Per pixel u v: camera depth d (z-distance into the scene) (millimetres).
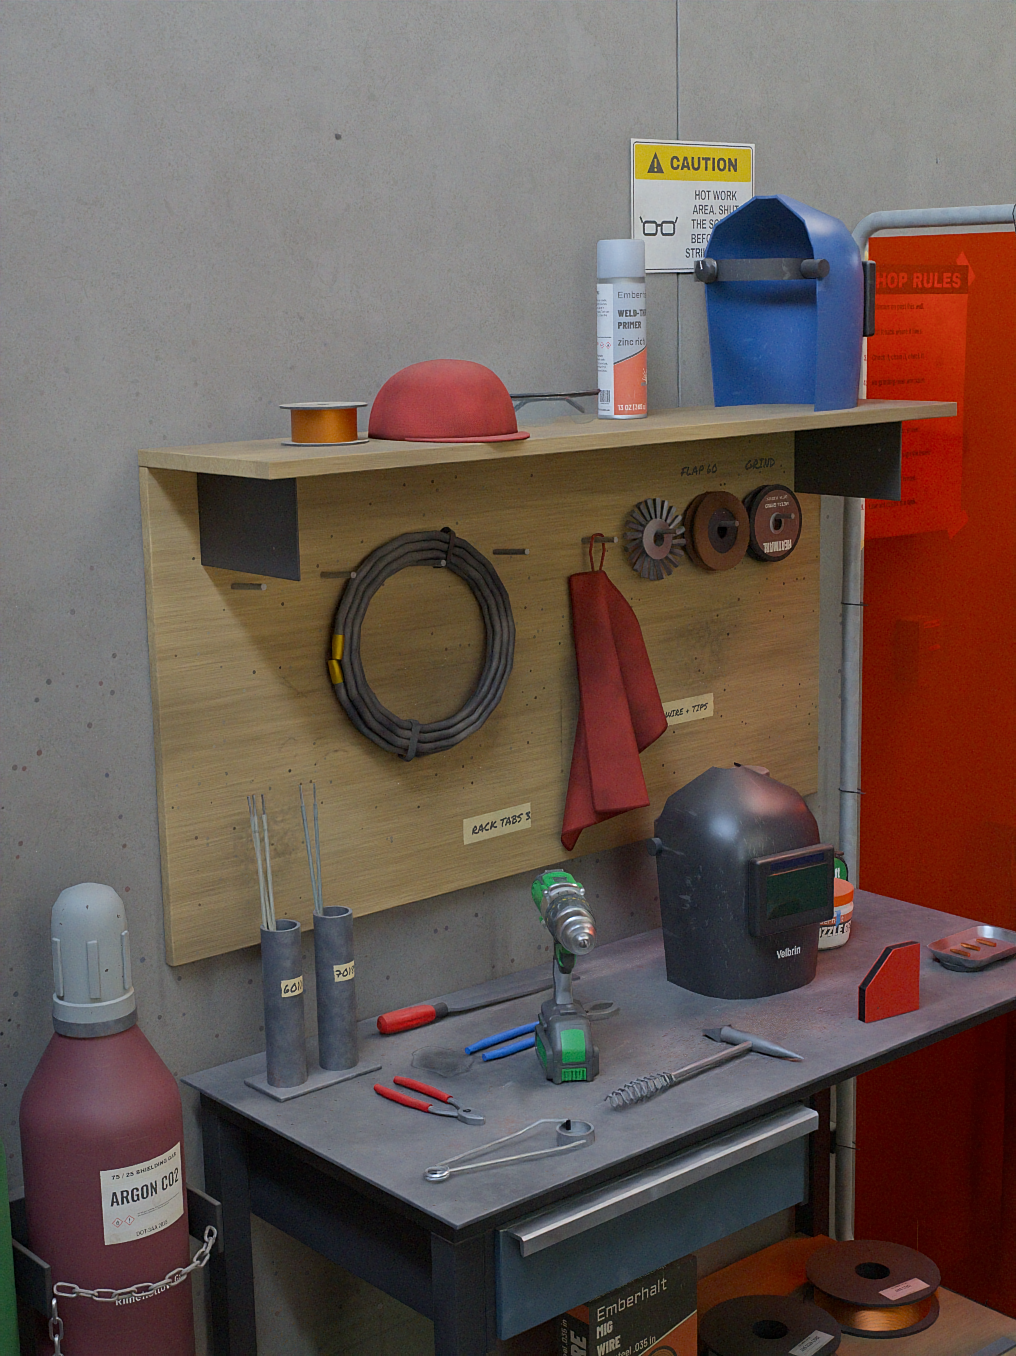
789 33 2893
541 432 2405
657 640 2852
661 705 2776
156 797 2358
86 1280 2151
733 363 2844
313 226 2396
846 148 3007
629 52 2693
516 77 2571
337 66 2388
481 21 2522
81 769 2287
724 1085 2351
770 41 2869
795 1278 3070
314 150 2383
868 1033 2504
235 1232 2434
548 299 2657
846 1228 3284
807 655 3074
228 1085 2382
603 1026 2547
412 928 2648
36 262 2167
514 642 2621
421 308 2520
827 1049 2455
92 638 2274
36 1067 2188
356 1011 2604
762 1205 2372
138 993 2379
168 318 2283
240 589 2352
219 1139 2400
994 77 3219
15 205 2142
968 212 2816
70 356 2209
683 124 2778
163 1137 2165
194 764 2364
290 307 2390
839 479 2932
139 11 2208
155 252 2261
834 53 2962
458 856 2658
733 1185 2331
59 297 2190
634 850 2908
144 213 2245
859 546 3070
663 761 2894
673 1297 2698
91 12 2170
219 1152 2403
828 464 2944
